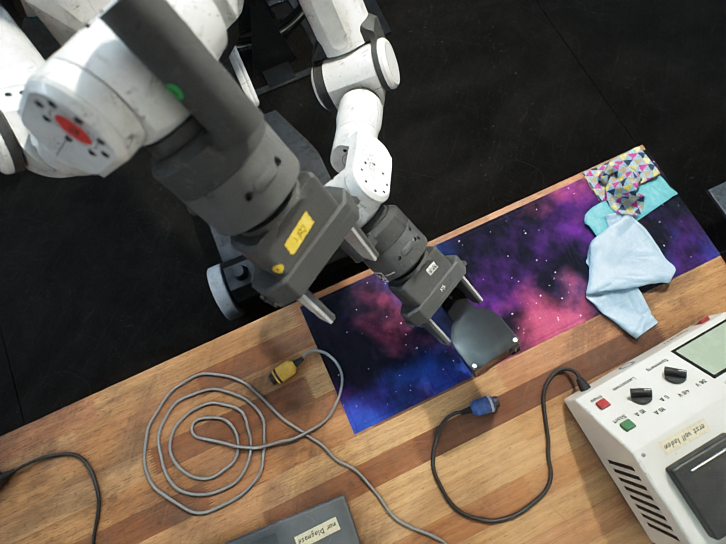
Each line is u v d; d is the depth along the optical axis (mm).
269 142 330
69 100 249
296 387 777
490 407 742
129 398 779
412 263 612
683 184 1758
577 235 836
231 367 788
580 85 1881
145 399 778
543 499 725
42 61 514
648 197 849
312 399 772
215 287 1486
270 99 1894
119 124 265
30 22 2022
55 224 1770
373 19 706
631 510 718
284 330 803
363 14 693
